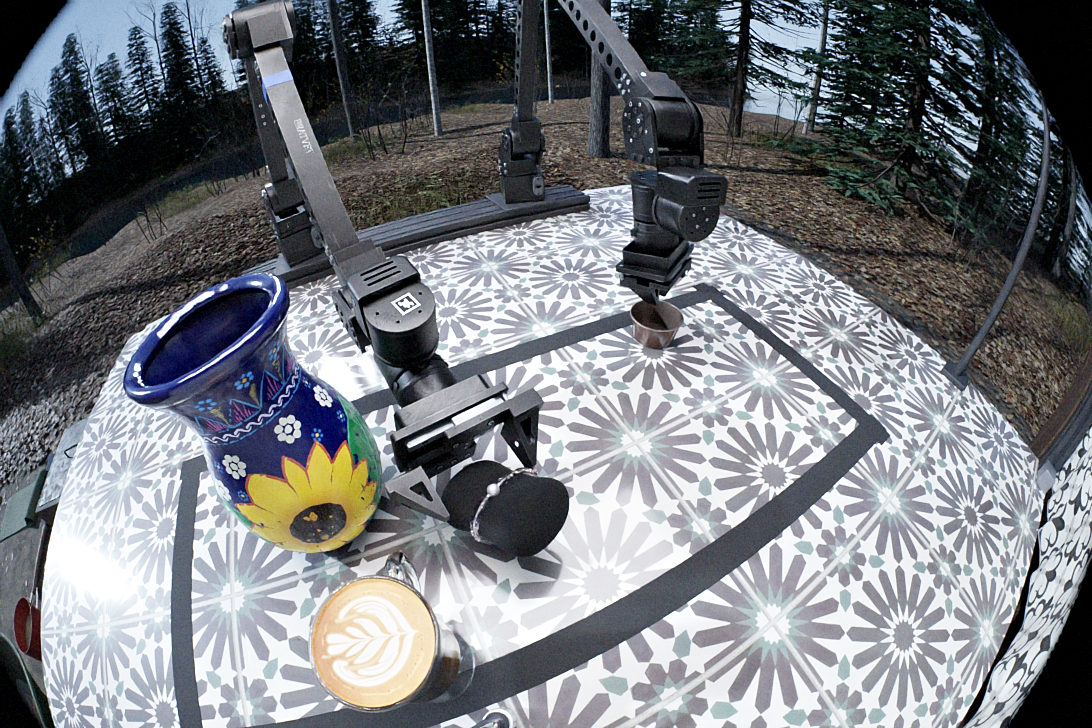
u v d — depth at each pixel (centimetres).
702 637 27.2
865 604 25.7
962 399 41.7
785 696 21.9
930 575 25.3
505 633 29.0
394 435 27.7
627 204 97.2
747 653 25.4
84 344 272.3
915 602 24.0
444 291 68.0
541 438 43.9
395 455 29.9
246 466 23.2
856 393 45.1
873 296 228.2
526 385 50.0
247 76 38.4
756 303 61.6
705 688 24.0
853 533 31.3
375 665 16.0
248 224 395.3
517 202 87.0
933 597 23.5
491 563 33.7
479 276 71.1
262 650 26.6
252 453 23.1
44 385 225.1
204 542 34.2
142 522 35.1
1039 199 18.3
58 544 29.9
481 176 434.6
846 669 21.9
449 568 33.4
